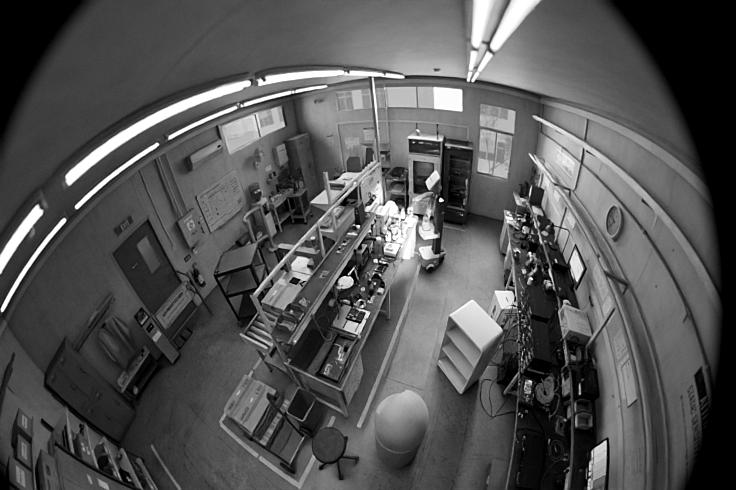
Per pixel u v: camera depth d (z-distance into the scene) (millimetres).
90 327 2213
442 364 2837
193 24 233
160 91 527
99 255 2247
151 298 3391
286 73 1261
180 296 3473
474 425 2298
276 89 2679
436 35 685
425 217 3549
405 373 2914
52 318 1488
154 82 410
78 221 1728
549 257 2286
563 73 580
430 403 2598
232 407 2613
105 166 1029
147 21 124
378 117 4794
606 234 1272
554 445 1336
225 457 2422
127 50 158
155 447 2462
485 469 1940
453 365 2796
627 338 657
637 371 557
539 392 1682
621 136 729
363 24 575
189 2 150
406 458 1875
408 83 3931
